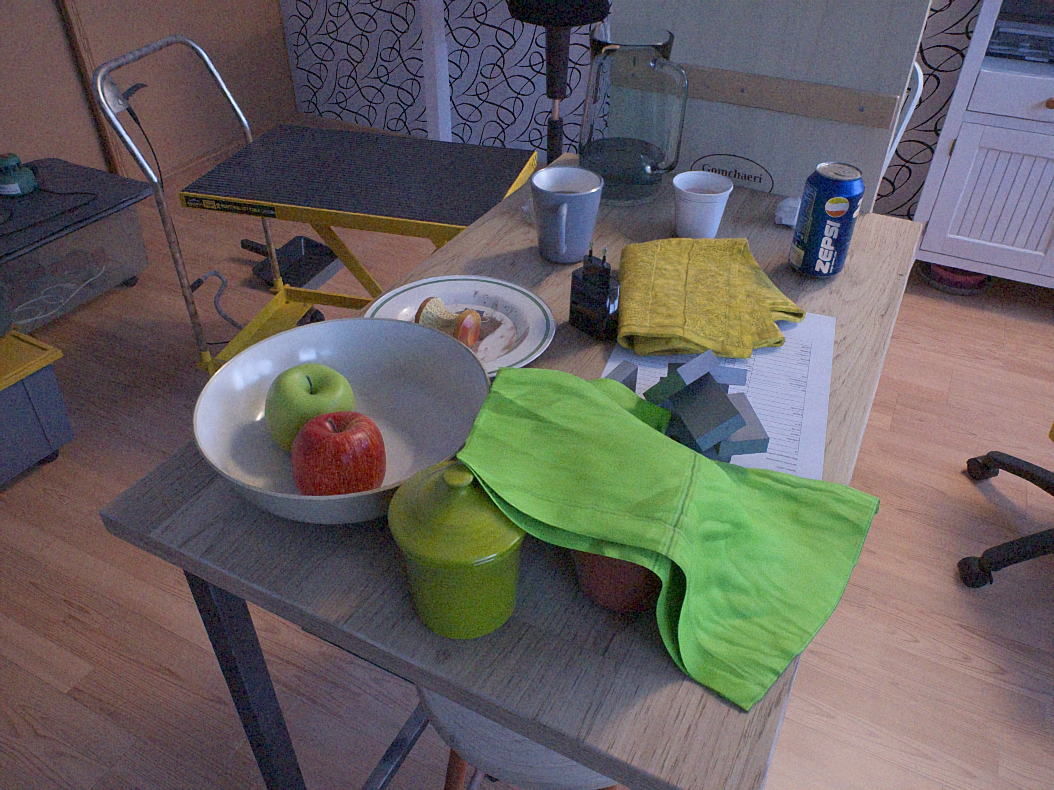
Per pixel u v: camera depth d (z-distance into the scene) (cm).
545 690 51.0
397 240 299.1
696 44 105.1
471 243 99.3
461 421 68.0
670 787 46.4
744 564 56.6
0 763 140.5
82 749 142.7
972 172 243.5
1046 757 143.7
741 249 89.8
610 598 54.2
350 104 391.1
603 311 80.3
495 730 77.6
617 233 102.0
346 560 59.2
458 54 349.9
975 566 171.6
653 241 91.8
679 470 53.2
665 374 77.9
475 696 51.1
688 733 48.8
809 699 152.2
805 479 64.7
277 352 70.1
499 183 184.4
